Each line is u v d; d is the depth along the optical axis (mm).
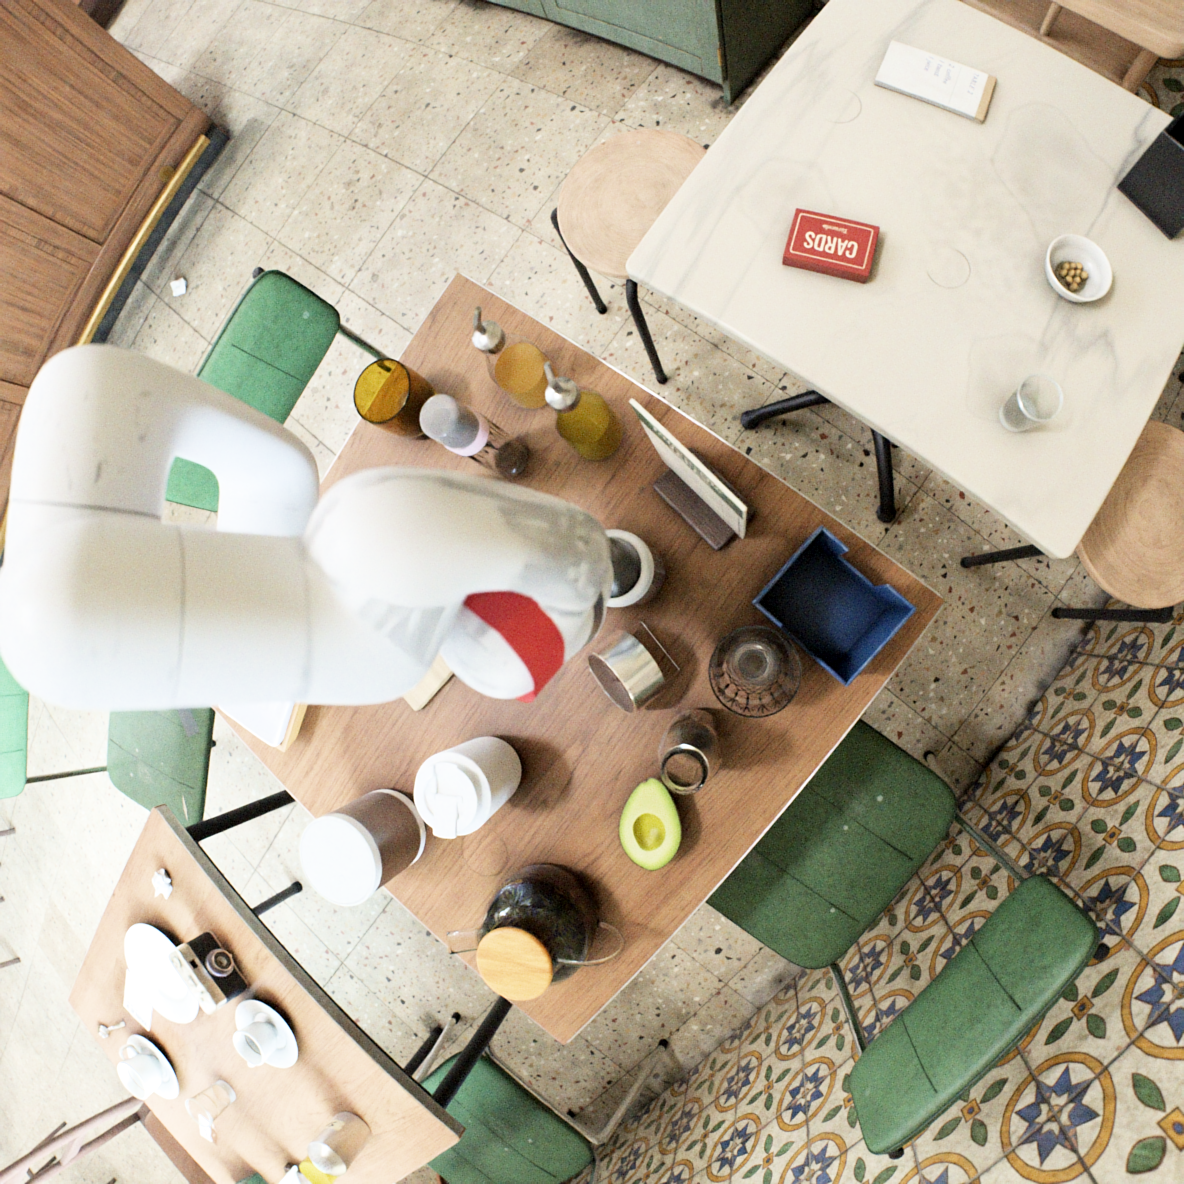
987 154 567
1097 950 477
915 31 582
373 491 252
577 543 317
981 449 576
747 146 635
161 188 1684
